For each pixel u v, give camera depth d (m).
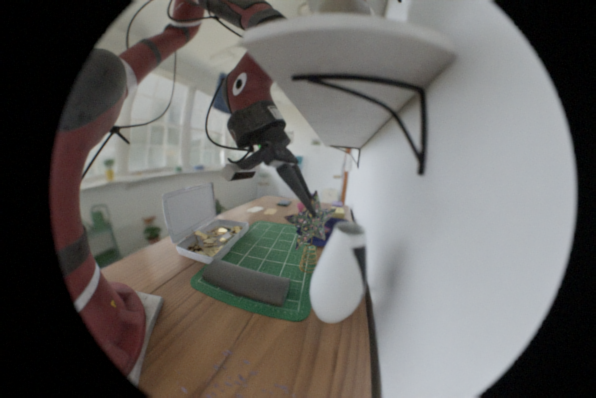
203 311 0.137
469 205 0.063
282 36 0.072
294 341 0.128
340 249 0.143
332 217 0.580
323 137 0.525
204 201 0.377
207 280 0.189
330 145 0.714
